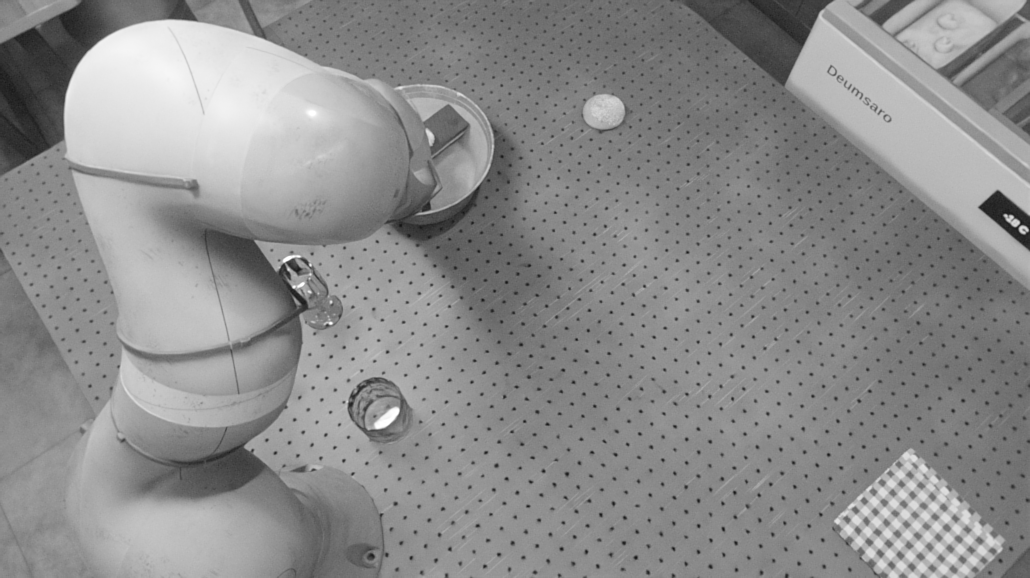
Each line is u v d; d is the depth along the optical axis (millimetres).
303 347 1167
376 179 480
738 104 1353
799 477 1074
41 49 1823
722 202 1268
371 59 1408
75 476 646
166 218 484
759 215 1256
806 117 1340
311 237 480
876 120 1543
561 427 1109
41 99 2481
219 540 639
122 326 544
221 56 450
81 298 1207
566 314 1185
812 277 1207
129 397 561
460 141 1303
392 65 1401
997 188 1394
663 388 1132
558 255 1229
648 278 1209
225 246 544
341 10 1460
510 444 1099
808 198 1269
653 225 1250
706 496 1064
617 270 1216
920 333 1164
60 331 1183
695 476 1076
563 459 1089
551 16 1447
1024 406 1114
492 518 1055
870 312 1180
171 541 627
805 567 1023
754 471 1078
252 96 443
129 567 627
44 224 1265
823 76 1594
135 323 522
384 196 494
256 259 574
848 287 1199
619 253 1229
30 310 2159
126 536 629
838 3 1485
